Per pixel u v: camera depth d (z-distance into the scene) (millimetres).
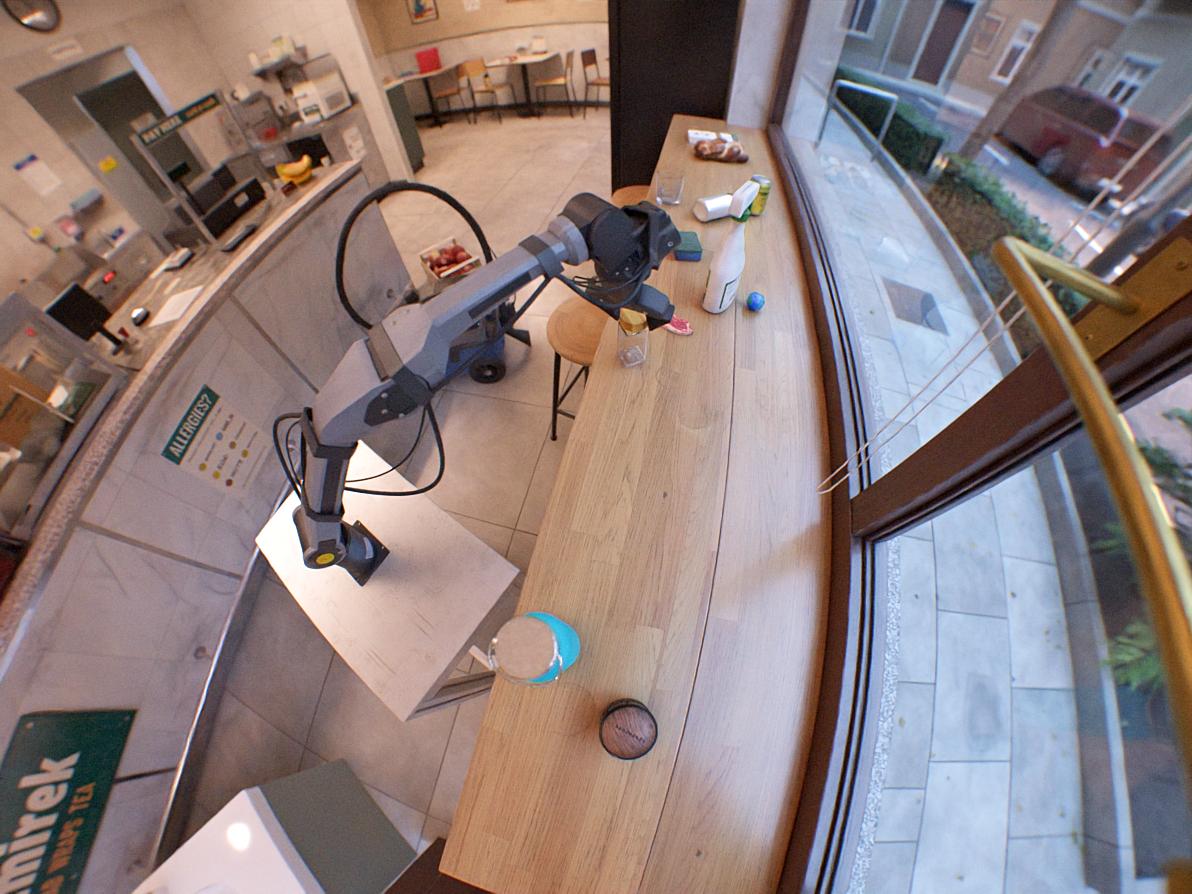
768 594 507
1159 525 58
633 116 1656
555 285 2080
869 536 462
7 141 889
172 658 923
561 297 2026
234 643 1221
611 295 477
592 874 345
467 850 364
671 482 599
